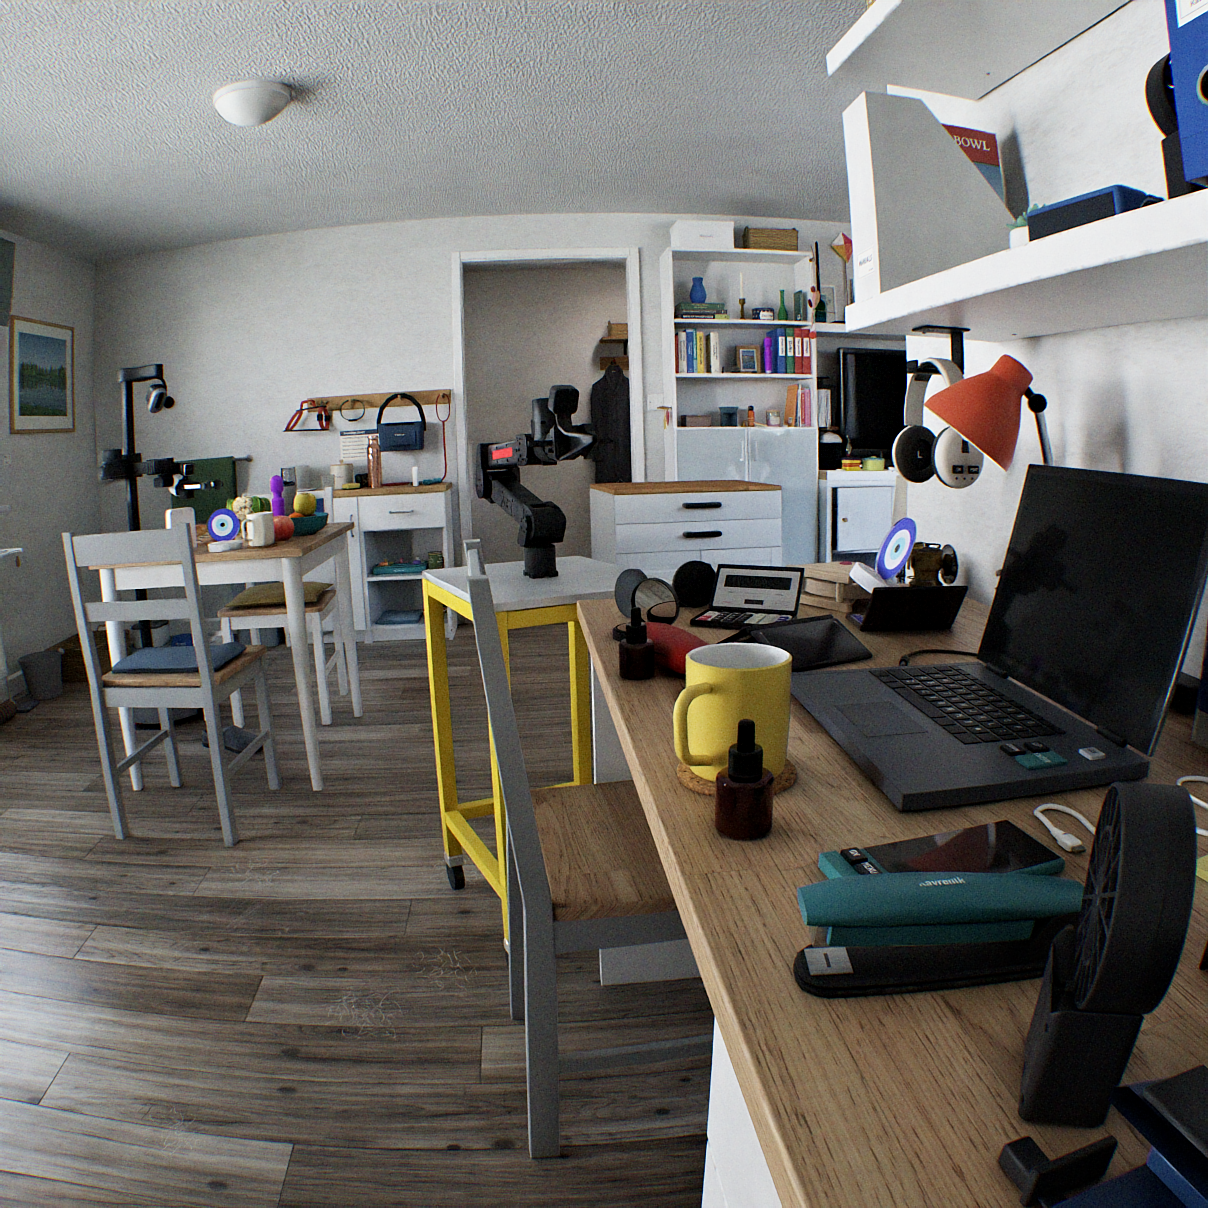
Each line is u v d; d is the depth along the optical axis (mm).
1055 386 1077
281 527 2479
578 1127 1158
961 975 375
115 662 2361
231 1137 1077
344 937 1703
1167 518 615
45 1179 896
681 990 1515
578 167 3598
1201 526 569
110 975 1470
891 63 1037
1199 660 812
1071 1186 230
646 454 4735
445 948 1673
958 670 873
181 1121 1091
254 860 2035
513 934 1400
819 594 1310
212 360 4419
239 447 4532
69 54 1755
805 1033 357
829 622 1040
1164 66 462
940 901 373
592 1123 1167
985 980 373
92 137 2399
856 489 4403
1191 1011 314
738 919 462
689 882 507
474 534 6334
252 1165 1022
